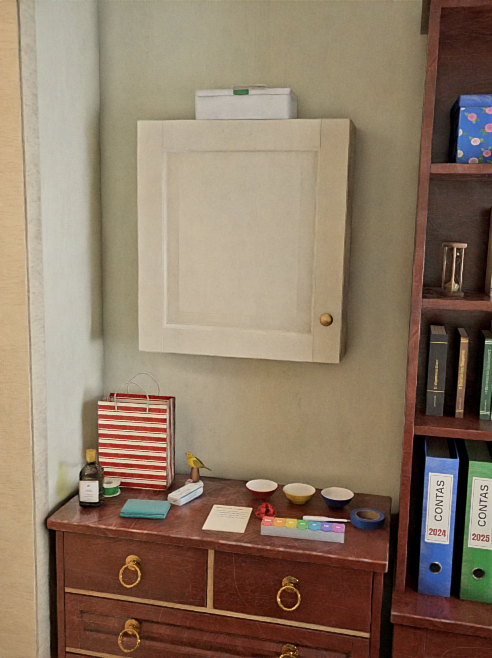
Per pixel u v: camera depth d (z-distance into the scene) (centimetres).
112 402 197.1
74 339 195.3
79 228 194.5
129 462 199.1
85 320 201.3
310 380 201.1
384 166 187.5
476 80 176.1
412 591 170.9
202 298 187.1
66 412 193.1
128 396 206.6
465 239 182.4
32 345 171.3
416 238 156.5
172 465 205.4
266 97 176.1
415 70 182.1
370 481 201.7
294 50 188.2
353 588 166.0
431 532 167.3
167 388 211.6
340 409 200.4
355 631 168.0
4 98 162.1
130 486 200.2
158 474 198.3
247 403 206.6
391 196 188.3
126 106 201.1
